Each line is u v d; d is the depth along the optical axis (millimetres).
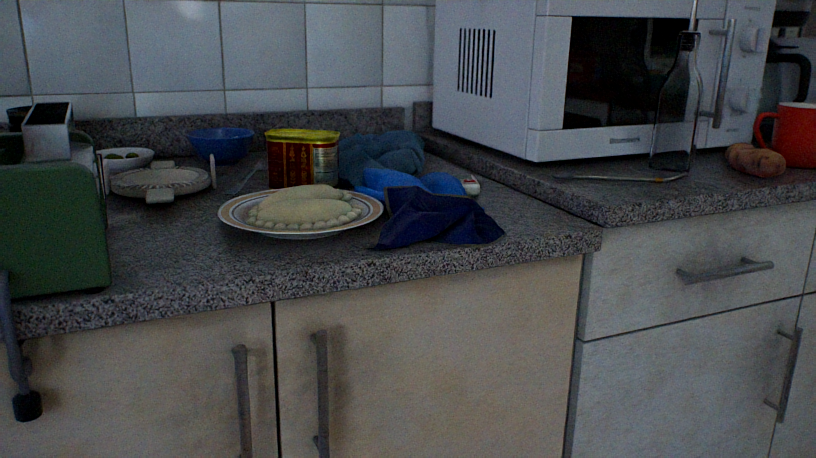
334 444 773
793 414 1168
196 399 687
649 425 1014
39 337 607
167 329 654
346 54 1253
